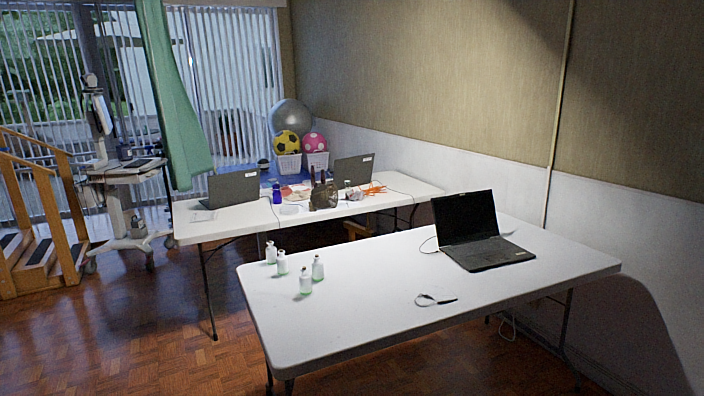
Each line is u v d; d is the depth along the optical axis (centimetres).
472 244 192.1
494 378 210.2
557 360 221.1
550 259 178.0
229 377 218.5
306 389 208.1
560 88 195.2
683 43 149.1
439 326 139.5
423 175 312.3
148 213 479.3
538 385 204.5
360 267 177.9
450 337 243.5
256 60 509.9
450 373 214.9
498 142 238.6
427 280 164.7
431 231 213.8
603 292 193.6
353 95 398.7
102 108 314.2
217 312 279.2
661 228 165.7
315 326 137.9
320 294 157.6
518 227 214.3
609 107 177.1
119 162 343.0
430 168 302.5
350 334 132.9
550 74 200.3
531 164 219.8
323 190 263.4
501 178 240.2
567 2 186.2
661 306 170.9
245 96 520.0
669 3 150.9
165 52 339.0
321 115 483.9
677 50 151.1
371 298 153.4
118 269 348.8
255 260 355.1
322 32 440.3
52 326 270.9
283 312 146.7
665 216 163.6
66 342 253.6
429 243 199.3
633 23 162.9
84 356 240.0
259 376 218.4
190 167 422.3
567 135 197.6
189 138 419.9
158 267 349.5
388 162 357.4
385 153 359.5
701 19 143.1
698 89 147.3
